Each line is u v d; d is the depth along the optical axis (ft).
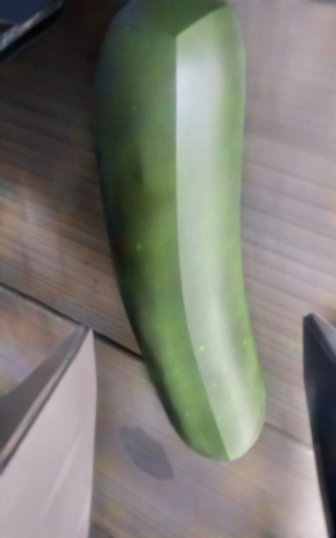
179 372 0.652
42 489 0.267
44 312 1.005
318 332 0.342
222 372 0.657
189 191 0.543
